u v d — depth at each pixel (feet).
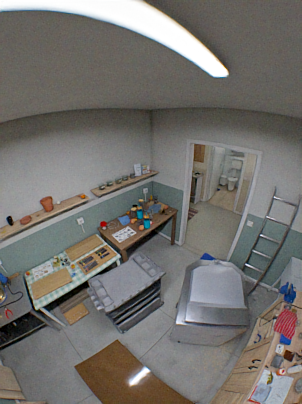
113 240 6.507
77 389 2.087
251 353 2.757
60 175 5.174
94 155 6.073
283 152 4.227
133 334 4.792
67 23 0.476
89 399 1.811
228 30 0.623
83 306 5.767
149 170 8.321
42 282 4.258
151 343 4.438
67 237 6.104
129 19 0.480
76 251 6.028
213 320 2.765
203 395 2.151
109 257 5.977
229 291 3.575
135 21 0.505
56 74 1.304
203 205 14.664
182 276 7.687
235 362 3.183
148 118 7.656
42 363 2.615
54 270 5.025
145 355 3.935
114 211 7.922
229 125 5.310
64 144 4.914
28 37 0.441
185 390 2.463
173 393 1.927
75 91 2.330
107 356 3.023
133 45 0.984
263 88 1.800
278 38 0.493
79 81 1.810
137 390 2.025
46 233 5.247
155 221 7.822
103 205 7.252
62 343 3.818
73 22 0.486
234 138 5.384
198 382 2.715
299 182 4.100
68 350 3.601
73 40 0.710
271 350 1.928
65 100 2.892
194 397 2.130
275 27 0.393
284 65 0.844
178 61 1.382
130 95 3.484
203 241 10.171
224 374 2.817
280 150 4.285
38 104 2.520
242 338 4.103
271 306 4.089
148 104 5.409
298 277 4.634
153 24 0.545
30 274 4.568
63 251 6.075
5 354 2.069
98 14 0.390
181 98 3.991
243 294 3.522
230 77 1.698
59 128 4.545
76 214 6.209
